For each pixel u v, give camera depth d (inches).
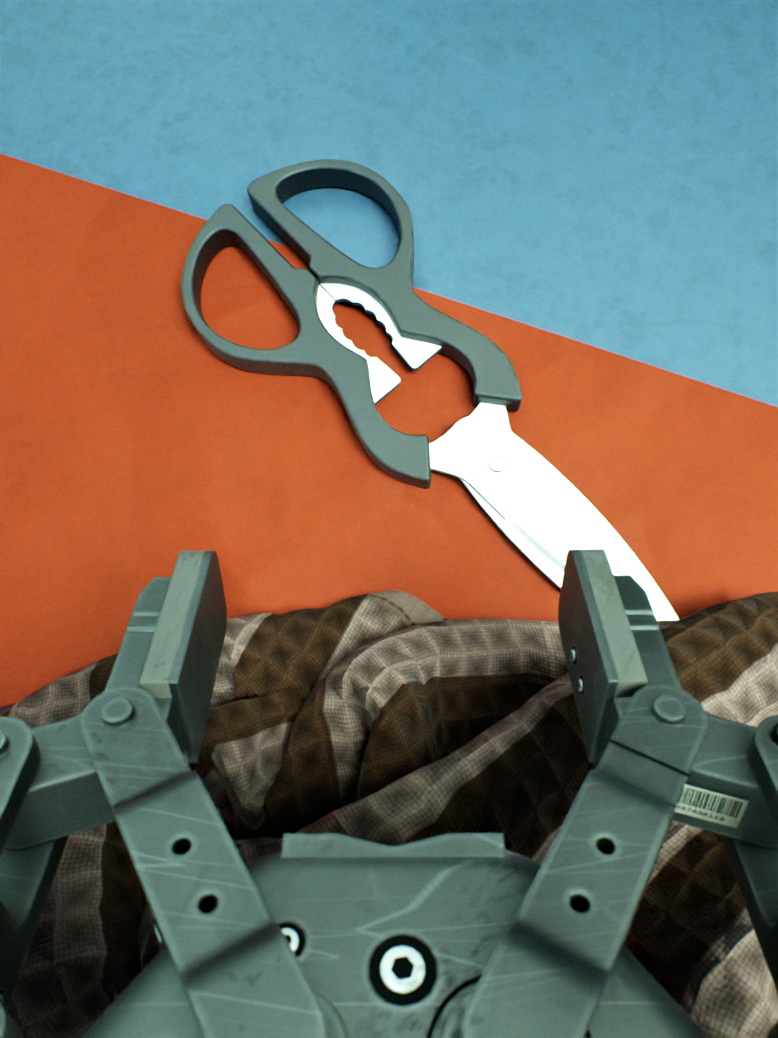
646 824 4.24
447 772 6.48
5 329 10.63
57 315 10.64
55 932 6.58
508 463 9.45
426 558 9.54
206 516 9.83
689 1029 3.71
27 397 10.37
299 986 3.53
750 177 10.55
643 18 11.28
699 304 10.15
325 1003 3.75
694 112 10.85
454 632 8.56
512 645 8.75
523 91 11.09
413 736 7.41
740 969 5.63
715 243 10.34
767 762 4.76
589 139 10.84
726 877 6.26
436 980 3.86
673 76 11.01
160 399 10.25
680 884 6.50
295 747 7.72
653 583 9.00
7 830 4.60
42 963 6.45
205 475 9.96
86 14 11.88
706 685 7.48
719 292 10.17
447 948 3.98
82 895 6.80
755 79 10.92
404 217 10.20
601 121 10.90
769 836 5.07
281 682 8.32
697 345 10.01
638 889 3.96
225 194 10.96
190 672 5.68
